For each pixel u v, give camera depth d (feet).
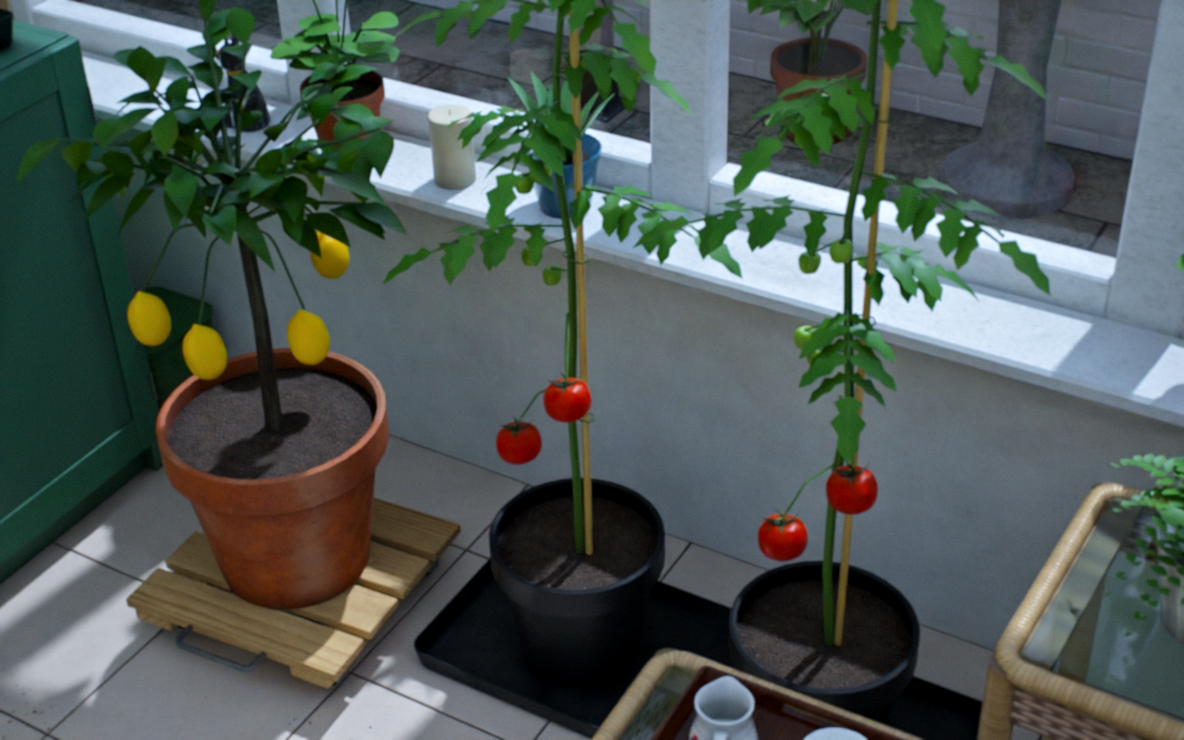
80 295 9.180
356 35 8.717
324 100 7.837
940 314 7.692
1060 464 8.002
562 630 8.337
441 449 10.311
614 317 9.002
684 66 8.123
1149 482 7.796
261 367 8.293
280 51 8.721
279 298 10.369
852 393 7.101
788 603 8.141
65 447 9.403
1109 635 8.378
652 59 6.438
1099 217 12.402
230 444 8.448
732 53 14.475
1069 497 8.073
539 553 8.488
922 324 7.630
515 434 7.894
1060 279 7.669
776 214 6.621
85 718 8.618
